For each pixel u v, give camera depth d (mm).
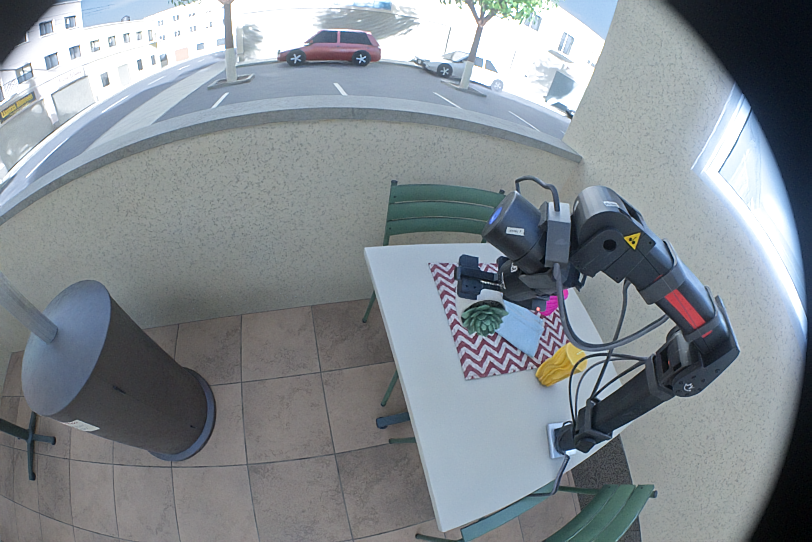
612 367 617
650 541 495
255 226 984
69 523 631
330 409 1234
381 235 1177
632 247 157
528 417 526
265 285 1294
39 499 610
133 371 610
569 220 190
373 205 1026
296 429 1167
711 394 404
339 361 1364
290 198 917
